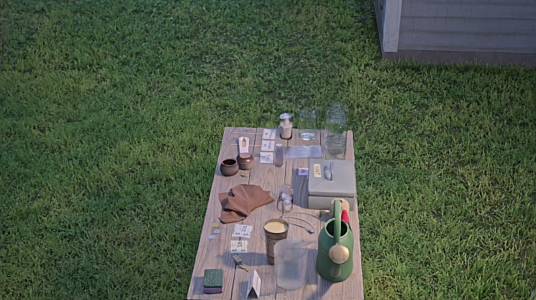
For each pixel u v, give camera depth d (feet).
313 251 9.783
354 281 9.299
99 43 22.041
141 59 21.141
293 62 21.094
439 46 20.759
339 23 23.580
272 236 9.322
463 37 20.598
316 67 20.831
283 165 11.539
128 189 15.583
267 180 11.181
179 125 17.897
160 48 21.800
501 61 20.822
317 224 10.276
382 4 22.052
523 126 18.125
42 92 19.174
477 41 20.616
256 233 10.091
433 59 20.896
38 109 18.457
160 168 16.368
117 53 21.462
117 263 13.602
